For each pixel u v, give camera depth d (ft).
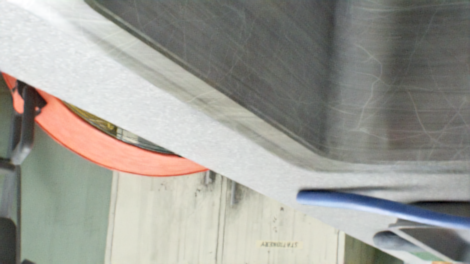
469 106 2.879
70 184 14.782
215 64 2.215
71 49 2.046
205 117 2.548
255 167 3.162
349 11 2.967
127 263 12.724
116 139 5.928
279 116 2.573
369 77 2.976
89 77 2.248
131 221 12.826
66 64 2.157
